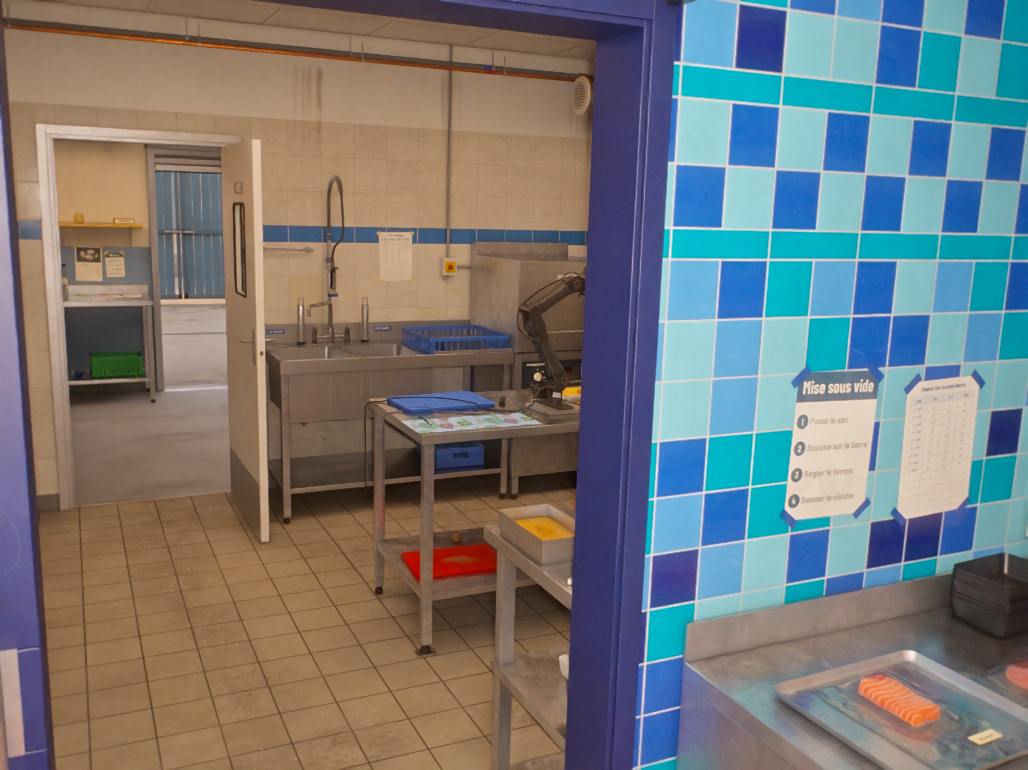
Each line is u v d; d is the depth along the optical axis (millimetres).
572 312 5587
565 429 3762
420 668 3594
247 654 3663
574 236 6318
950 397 1987
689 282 1651
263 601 4150
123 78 4997
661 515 1720
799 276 1754
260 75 5285
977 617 1971
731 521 1794
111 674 3480
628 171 1584
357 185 5633
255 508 4922
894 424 1932
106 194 8131
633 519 1679
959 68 1827
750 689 1702
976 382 2012
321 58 5409
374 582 4258
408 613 4072
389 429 6009
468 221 5976
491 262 5738
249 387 4882
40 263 4992
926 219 1864
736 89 1618
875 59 1735
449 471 5540
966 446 2037
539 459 5692
